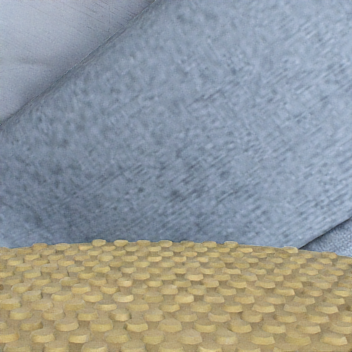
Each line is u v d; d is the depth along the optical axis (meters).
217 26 0.138
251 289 0.103
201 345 0.079
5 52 0.166
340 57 0.137
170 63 0.142
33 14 0.161
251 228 0.158
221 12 0.138
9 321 0.088
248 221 0.157
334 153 0.148
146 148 0.149
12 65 0.167
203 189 0.152
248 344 0.080
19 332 0.084
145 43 0.144
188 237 0.159
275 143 0.147
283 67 0.139
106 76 0.148
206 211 0.155
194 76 0.142
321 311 0.095
